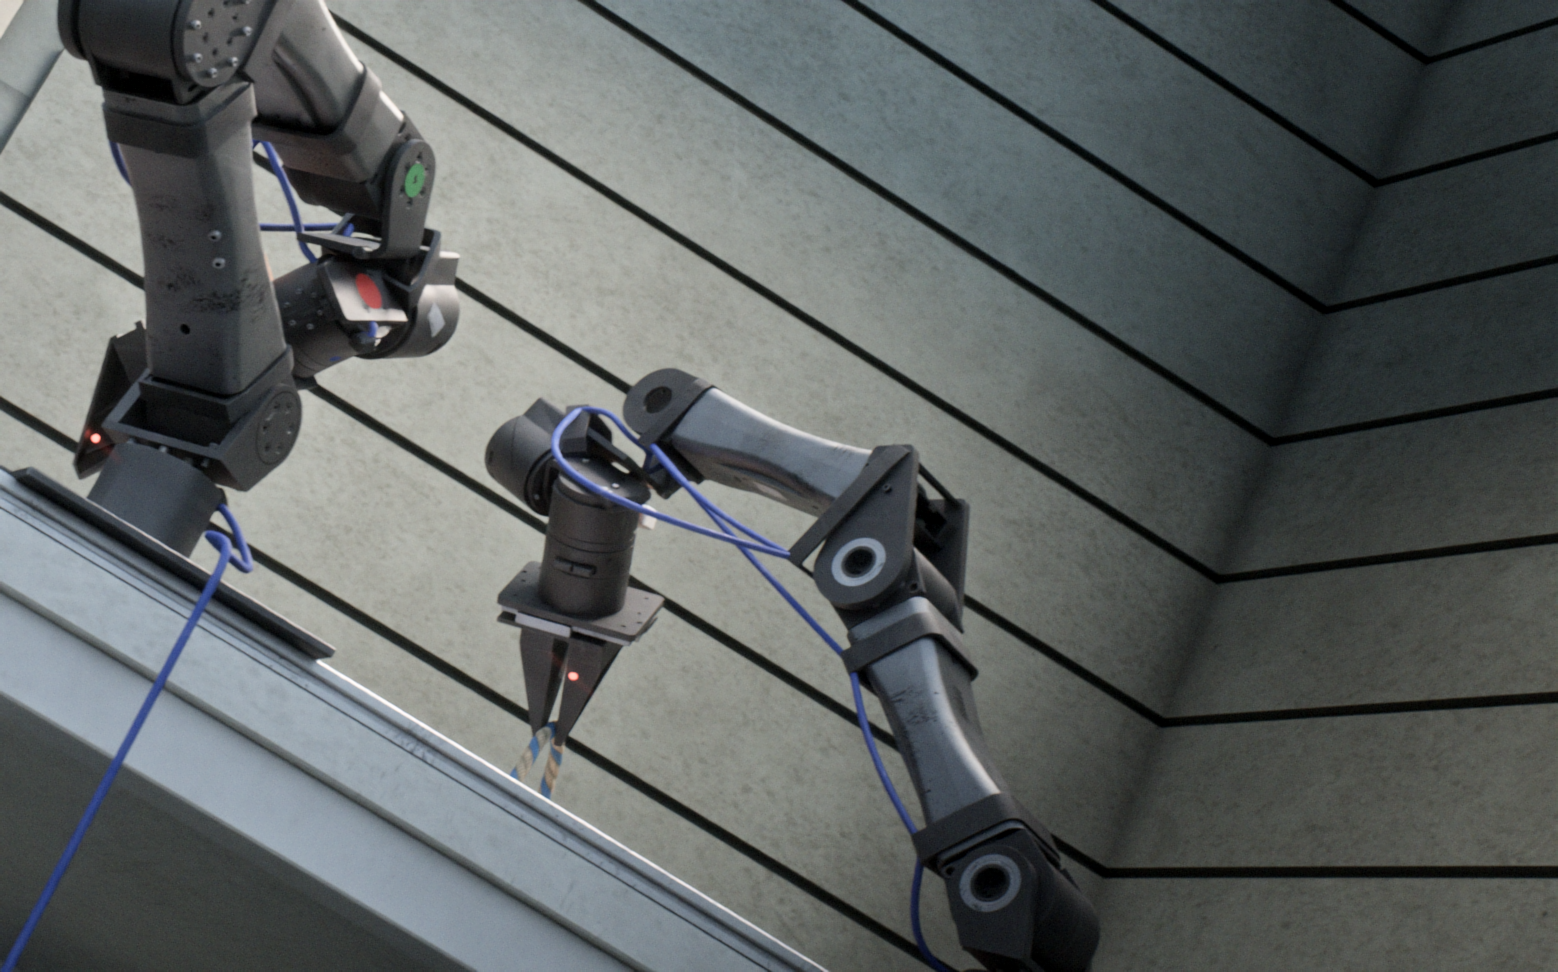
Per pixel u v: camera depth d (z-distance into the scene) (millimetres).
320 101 1811
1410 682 3053
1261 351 3489
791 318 3282
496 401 3135
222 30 1690
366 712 1739
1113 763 3297
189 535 1777
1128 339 3429
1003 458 3336
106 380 1956
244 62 1716
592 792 3075
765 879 3121
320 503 3040
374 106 1848
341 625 3019
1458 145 3516
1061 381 3385
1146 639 3348
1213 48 3563
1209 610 3378
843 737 3190
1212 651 3332
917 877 2011
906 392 3312
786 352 3270
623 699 3110
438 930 1722
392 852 1722
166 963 2356
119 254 3024
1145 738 3318
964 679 2126
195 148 1706
